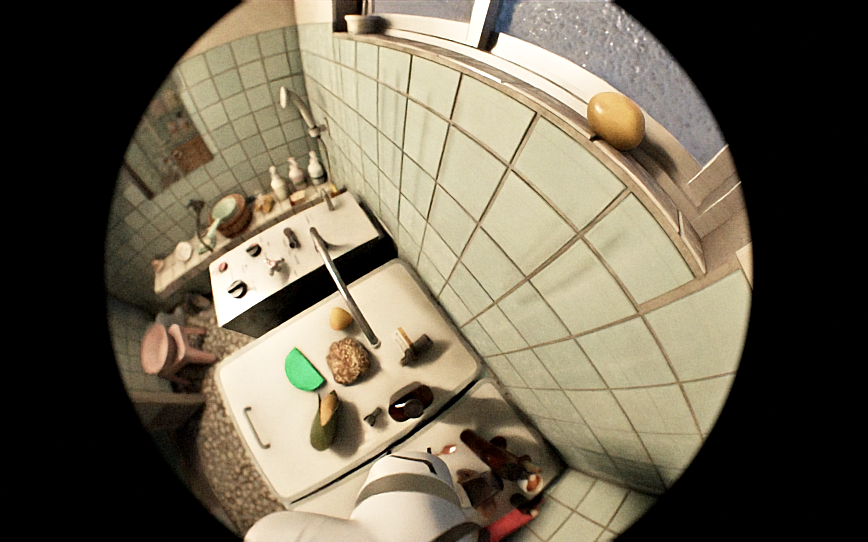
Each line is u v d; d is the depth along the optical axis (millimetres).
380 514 67
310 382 435
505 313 359
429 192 368
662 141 125
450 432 445
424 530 57
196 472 494
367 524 60
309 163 1018
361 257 654
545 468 410
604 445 253
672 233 102
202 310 958
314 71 511
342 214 634
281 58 501
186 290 840
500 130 193
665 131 117
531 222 226
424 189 376
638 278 142
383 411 448
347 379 447
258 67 471
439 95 226
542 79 175
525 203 219
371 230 622
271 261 485
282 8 333
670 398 131
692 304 100
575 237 189
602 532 162
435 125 264
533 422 470
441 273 498
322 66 443
